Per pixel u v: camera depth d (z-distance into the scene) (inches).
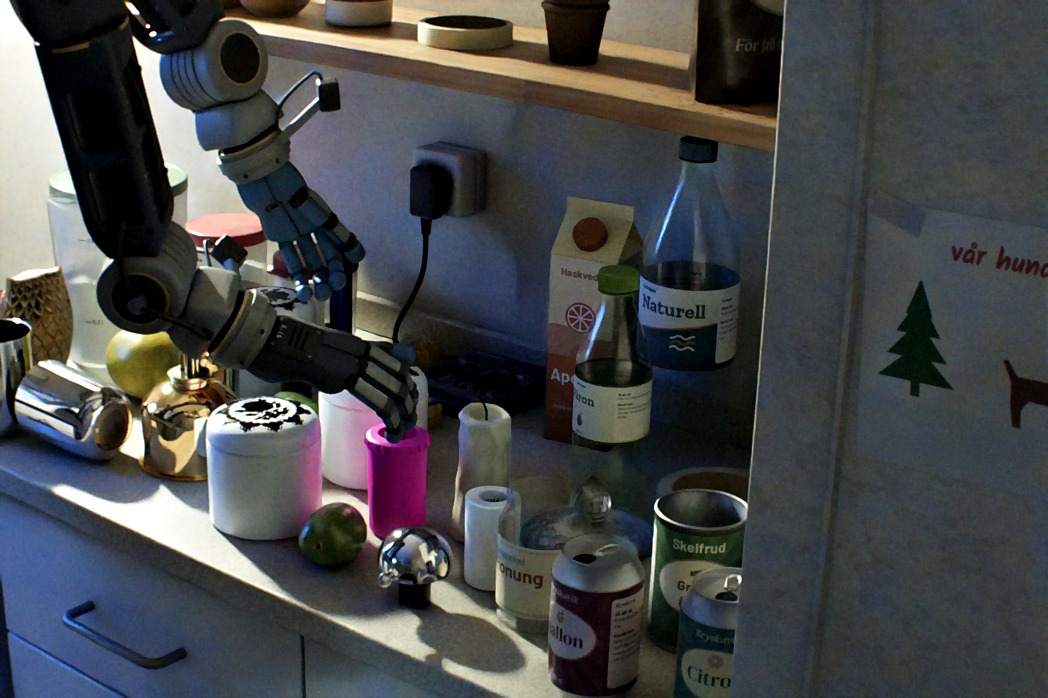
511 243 74.32
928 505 38.14
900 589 39.10
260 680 59.11
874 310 37.77
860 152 36.88
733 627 47.25
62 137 50.56
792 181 38.25
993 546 37.38
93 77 49.47
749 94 58.04
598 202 66.57
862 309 37.98
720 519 54.76
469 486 59.58
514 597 54.38
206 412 63.76
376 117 77.18
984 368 36.48
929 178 36.20
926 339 37.16
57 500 62.67
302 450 59.45
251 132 59.53
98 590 63.76
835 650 40.59
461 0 72.69
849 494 39.33
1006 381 36.23
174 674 62.14
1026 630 37.35
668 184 68.79
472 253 75.76
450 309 77.32
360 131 77.97
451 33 65.31
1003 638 37.75
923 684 39.32
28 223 94.91
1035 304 35.39
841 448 39.12
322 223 62.36
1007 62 34.45
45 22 47.97
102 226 52.19
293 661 57.74
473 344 76.15
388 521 60.07
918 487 38.19
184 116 84.84
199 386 64.27
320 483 60.91
